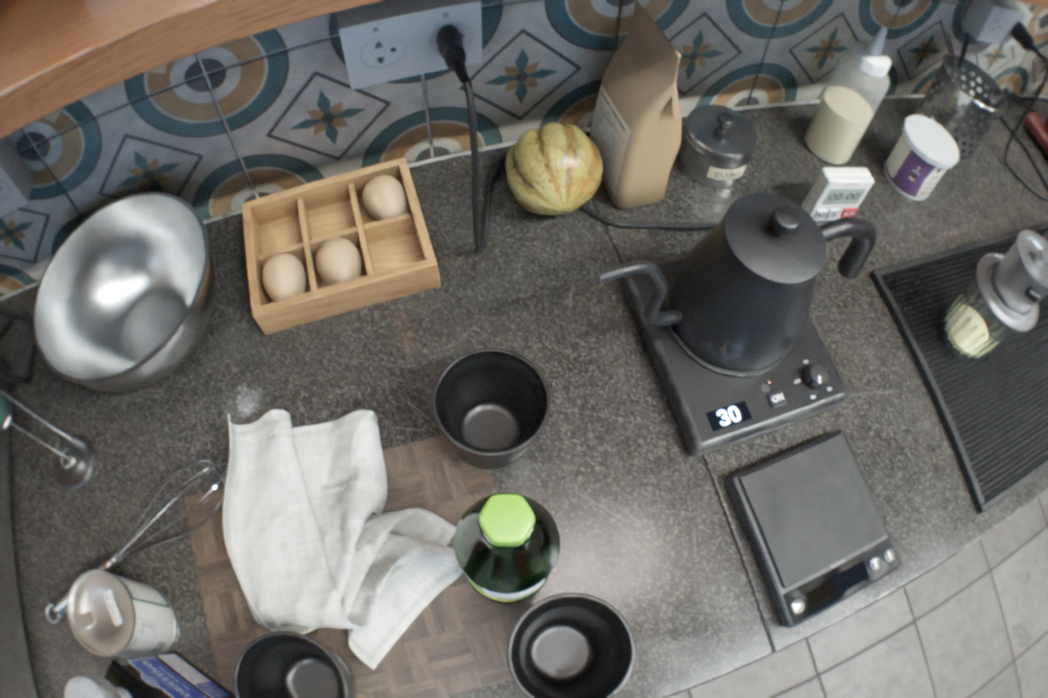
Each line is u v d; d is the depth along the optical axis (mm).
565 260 662
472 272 653
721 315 522
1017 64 784
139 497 539
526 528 317
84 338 580
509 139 724
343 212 677
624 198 669
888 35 689
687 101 740
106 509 531
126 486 543
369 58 519
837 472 541
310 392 593
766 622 506
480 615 509
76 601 419
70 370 532
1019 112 849
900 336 634
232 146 599
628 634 430
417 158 708
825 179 639
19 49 249
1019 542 1381
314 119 607
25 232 567
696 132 670
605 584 523
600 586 522
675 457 573
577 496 557
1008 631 1268
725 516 552
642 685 484
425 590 514
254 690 412
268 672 439
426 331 623
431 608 510
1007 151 759
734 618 509
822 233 492
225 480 521
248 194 667
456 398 543
